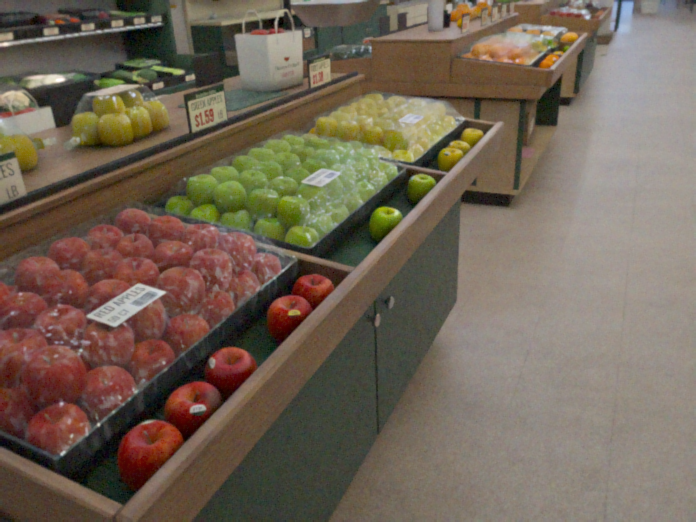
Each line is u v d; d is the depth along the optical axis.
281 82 1.950
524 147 4.241
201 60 2.067
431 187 1.497
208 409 0.749
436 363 2.185
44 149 1.385
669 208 3.437
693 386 2.006
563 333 2.326
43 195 1.067
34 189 1.113
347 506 1.617
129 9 5.043
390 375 1.682
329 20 2.329
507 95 3.166
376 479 1.699
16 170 1.020
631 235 3.124
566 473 1.688
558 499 1.608
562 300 2.554
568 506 1.586
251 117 1.604
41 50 4.504
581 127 5.208
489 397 2.000
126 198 1.248
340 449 1.412
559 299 2.563
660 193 3.662
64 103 1.596
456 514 1.578
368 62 3.422
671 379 2.044
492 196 3.583
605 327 2.351
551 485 1.652
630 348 2.217
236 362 0.837
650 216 3.343
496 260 2.929
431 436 1.845
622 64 8.236
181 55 5.013
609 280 2.695
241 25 6.711
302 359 0.904
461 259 2.956
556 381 2.061
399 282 1.635
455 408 1.957
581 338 2.290
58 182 1.104
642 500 1.593
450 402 1.986
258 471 1.063
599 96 6.364
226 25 6.471
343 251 1.277
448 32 3.491
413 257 1.719
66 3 4.640
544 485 1.653
